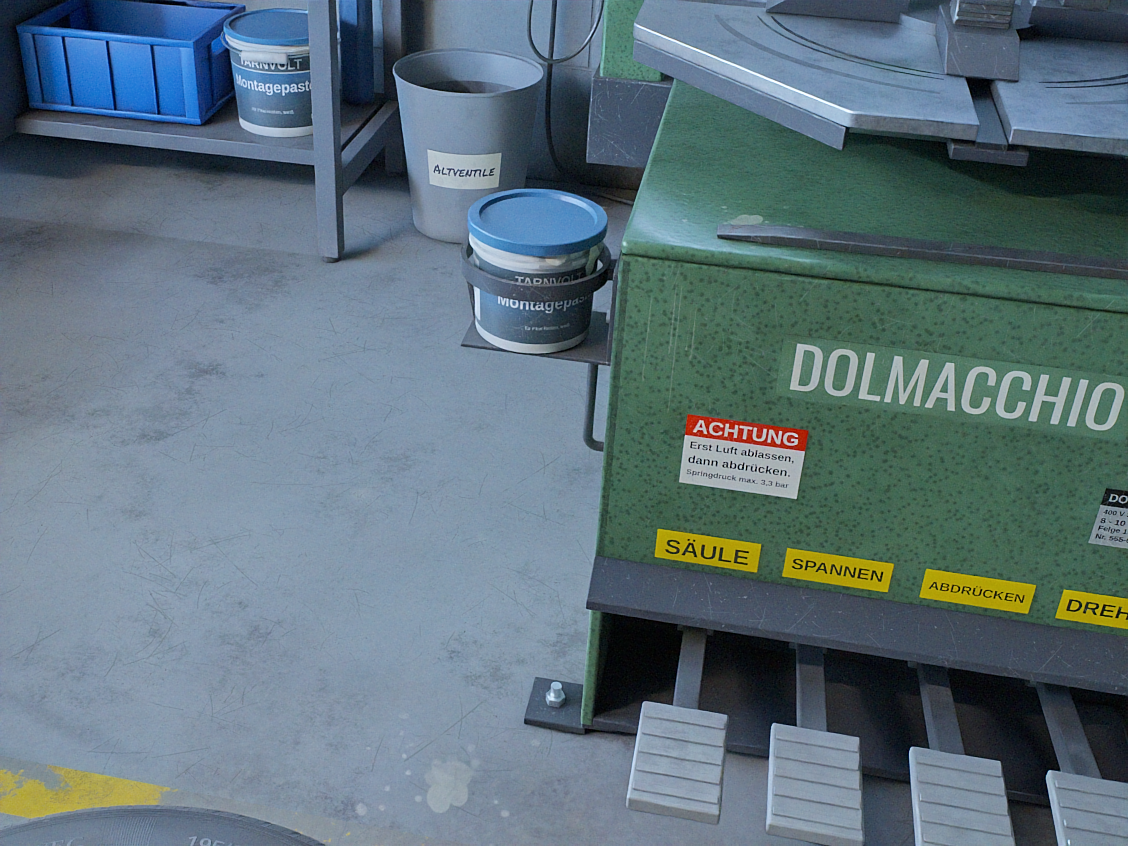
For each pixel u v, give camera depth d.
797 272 1.120
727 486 1.242
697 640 1.419
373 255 2.505
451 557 1.727
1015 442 1.159
